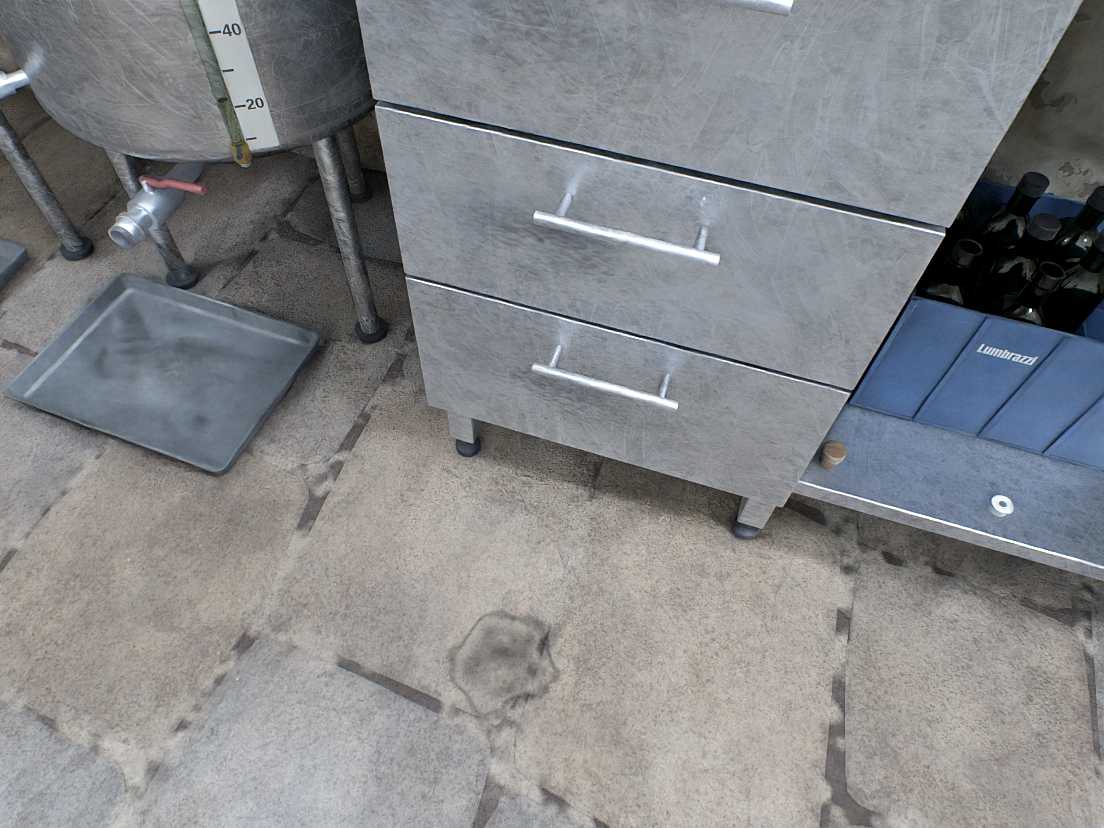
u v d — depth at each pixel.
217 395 1.260
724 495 1.185
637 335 0.806
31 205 1.530
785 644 1.048
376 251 1.481
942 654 1.045
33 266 1.429
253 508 1.144
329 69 0.918
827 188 0.594
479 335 0.888
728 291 0.712
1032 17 0.458
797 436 0.849
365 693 0.991
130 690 0.982
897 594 1.096
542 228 0.723
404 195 0.746
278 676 0.999
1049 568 1.128
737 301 0.718
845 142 0.560
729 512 1.167
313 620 1.046
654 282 0.733
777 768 0.952
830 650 1.046
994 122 0.514
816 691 1.011
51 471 1.169
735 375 0.802
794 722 0.986
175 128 0.898
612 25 0.546
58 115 0.943
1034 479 0.981
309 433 1.226
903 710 0.999
